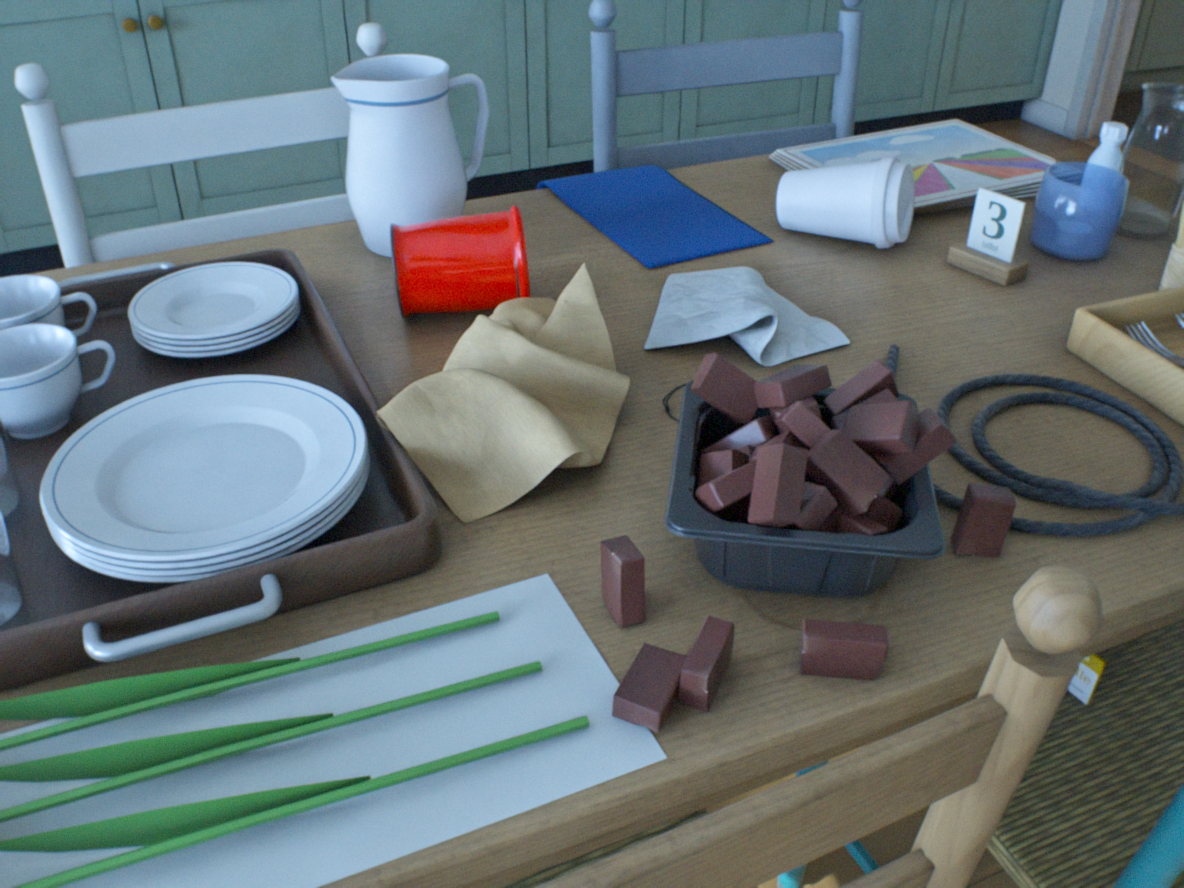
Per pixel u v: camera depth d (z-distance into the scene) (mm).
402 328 944
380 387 861
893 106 3544
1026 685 420
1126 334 924
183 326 869
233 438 747
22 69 1021
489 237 910
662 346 905
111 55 2529
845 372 881
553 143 3127
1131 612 654
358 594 658
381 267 1049
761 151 1420
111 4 2466
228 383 782
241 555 629
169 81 2609
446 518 721
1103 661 940
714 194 1210
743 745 561
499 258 909
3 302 879
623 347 915
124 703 573
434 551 670
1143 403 842
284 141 1163
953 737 423
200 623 587
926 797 448
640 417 824
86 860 501
